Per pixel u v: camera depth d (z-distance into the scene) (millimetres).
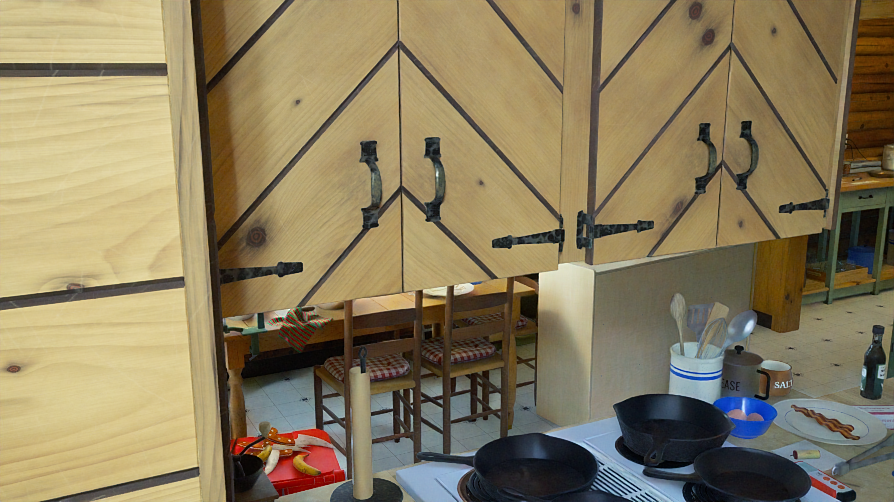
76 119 566
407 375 3660
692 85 1490
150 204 599
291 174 1180
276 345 3434
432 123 1266
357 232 1245
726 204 1589
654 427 1985
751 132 1581
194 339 634
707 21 1476
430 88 1253
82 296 592
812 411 2109
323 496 1756
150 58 579
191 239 617
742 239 1628
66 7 549
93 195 580
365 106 1211
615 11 1380
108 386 611
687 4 1447
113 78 571
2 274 564
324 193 1208
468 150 1305
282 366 4924
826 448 1965
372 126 1222
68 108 562
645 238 1512
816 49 1621
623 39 1399
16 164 554
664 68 1452
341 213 1227
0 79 540
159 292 614
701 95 1504
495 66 1297
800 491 1652
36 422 593
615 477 1809
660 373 4185
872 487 1787
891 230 6917
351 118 1204
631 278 3927
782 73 1587
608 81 1404
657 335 4116
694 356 2209
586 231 1471
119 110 577
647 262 3959
